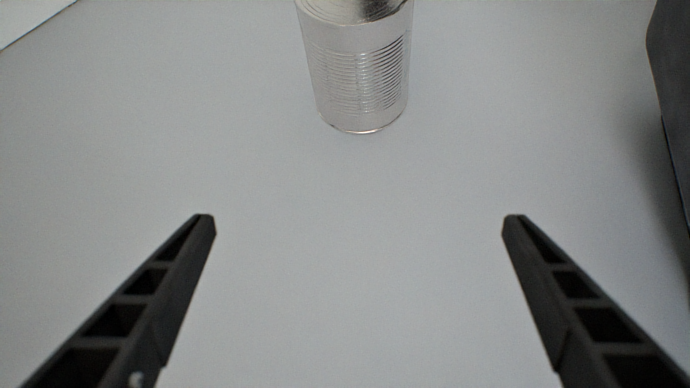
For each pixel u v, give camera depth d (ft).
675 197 1.046
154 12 1.469
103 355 0.280
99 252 1.101
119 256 1.092
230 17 1.430
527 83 1.224
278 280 1.034
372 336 0.962
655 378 0.266
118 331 0.320
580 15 1.317
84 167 1.217
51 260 1.102
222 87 1.304
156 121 1.268
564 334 0.288
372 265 1.032
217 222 1.112
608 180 1.079
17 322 1.039
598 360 0.260
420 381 0.915
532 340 0.933
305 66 1.314
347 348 0.955
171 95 1.306
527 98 1.202
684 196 0.778
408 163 1.143
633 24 1.286
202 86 1.312
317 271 1.036
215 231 0.422
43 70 1.392
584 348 0.270
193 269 0.366
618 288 0.966
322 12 0.907
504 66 1.256
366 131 1.182
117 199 1.164
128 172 1.199
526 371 0.908
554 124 1.160
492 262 1.013
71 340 0.281
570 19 1.314
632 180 1.074
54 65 1.398
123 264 1.082
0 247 1.129
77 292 1.059
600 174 1.087
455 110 1.204
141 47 1.402
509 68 1.252
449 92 1.231
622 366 0.271
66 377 0.276
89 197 1.174
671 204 1.040
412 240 1.051
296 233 1.082
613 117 1.155
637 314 0.939
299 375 0.939
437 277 1.007
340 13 0.902
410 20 0.970
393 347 0.949
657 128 1.131
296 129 1.217
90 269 1.083
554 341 0.303
